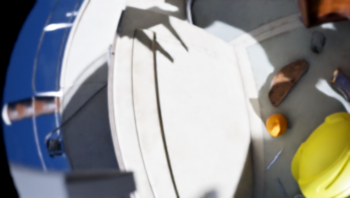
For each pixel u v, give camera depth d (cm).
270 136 35.8
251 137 41.6
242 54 40.0
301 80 26.2
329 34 15.1
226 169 29.7
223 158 29.3
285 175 31.4
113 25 46.1
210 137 26.8
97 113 44.8
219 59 33.5
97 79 45.1
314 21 12.8
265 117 36.8
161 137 17.2
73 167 31.5
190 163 22.1
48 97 64.4
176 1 55.5
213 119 28.2
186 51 24.8
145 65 16.2
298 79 26.5
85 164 36.7
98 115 45.1
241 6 34.7
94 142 42.2
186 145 22.1
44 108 58.9
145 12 17.7
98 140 43.8
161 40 20.4
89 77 41.9
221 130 29.9
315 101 23.7
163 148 17.1
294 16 21.8
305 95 25.9
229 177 30.4
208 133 26.5
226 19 41.6
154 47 19.3
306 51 22.9
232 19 39.5
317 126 23.6
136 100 15.0
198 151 23.9
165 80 20.5
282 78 29.7
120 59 13.4
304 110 26.6
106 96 48.5
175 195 17.0
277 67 31.3
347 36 10.0
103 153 44.4
